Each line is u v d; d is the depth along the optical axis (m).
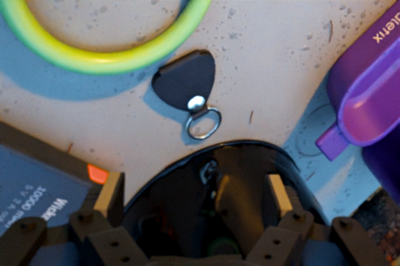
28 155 0.287
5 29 0.266
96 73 0.295
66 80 0.301
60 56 0.277
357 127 0.446
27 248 0.137
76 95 0.310
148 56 0.309
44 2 0.271
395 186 0.472
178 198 0.359
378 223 1.115
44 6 0.272
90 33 0.295
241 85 0.384
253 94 0.395
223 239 0.327
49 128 0.310
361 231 0.172
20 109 0.293
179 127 0.370
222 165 0.381
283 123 0.433
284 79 0.406
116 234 0.143
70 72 0.300
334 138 0.411
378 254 0.158
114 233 0.143
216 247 0.323
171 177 0.375
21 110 0.294
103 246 0.136
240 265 0.131
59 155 0.312
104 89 0.319
